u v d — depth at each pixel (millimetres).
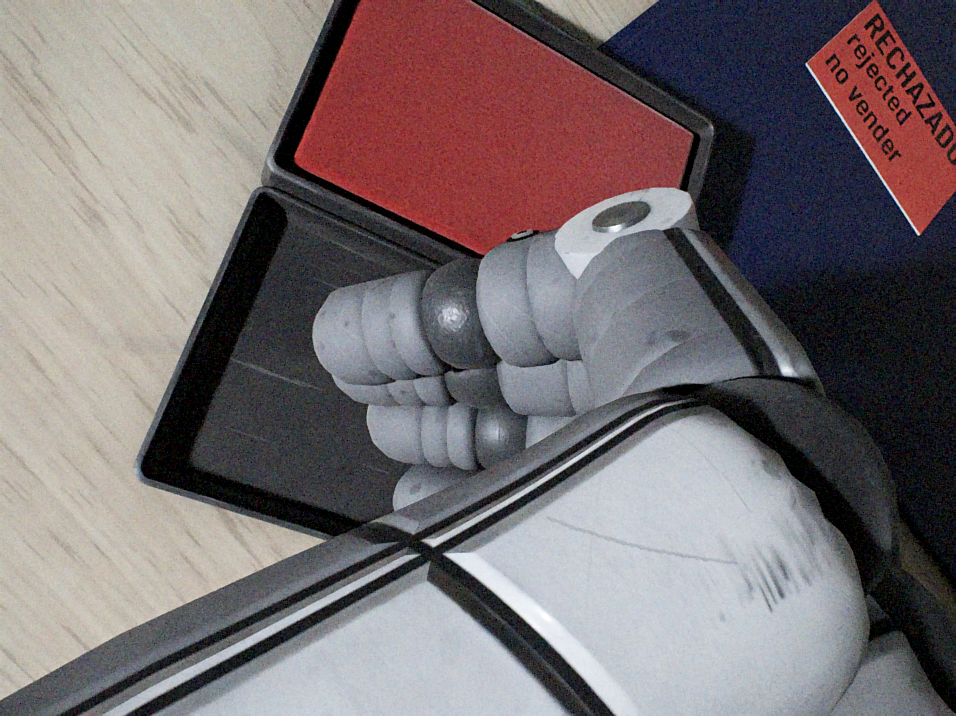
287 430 171
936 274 271
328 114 172
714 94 239
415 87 181
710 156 235
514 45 194
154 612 159
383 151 176
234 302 170
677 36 236
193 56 177
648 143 207
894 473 250
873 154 264
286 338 173
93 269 162
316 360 175
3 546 149
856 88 265
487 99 189
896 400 254
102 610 155
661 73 231
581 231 72
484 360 80
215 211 174
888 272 261
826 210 253
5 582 149
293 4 189
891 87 273
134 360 163
